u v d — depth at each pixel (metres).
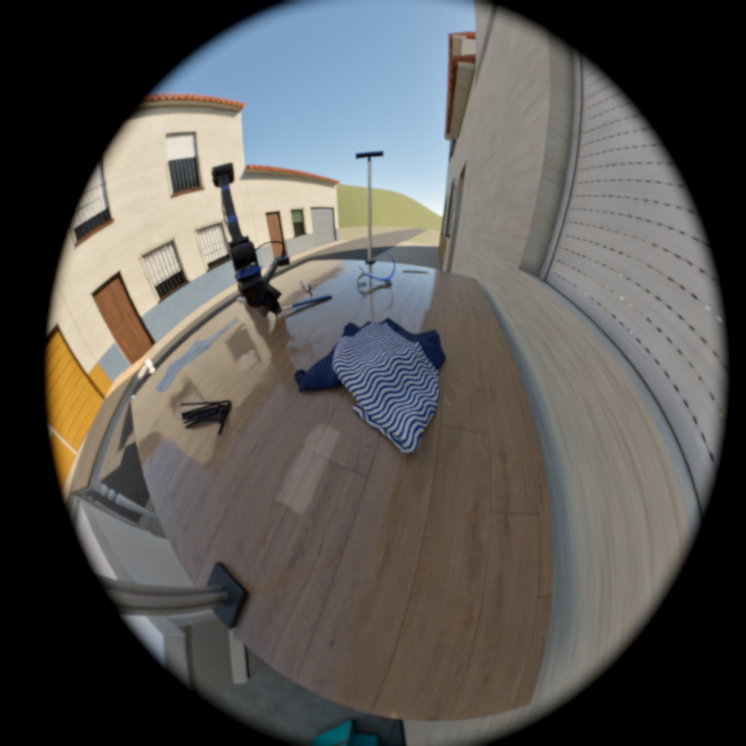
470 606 0.098
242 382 0.312
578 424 0.201
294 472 0.206
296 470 0.208
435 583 0.123
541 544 0.126
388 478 0.211
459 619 0.089
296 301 0.598
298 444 0.235
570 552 0.117
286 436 0.242
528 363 0.413
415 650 0.069
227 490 0.167
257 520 0.153
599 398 0.161
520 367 0.455
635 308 0.112
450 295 0.660
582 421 0.192
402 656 0.064
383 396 0.269
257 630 0.058
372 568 0.136
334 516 0.174
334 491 0.196
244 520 0.147
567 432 0.226
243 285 0.317
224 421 0.243
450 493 0.195
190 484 0.151
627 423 0.097
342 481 0.205
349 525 0.169
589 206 0.171
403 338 0.391
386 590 0.119
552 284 0.399
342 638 0.077
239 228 0.291
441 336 0.441
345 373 0.286
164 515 0.097
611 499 0.089
